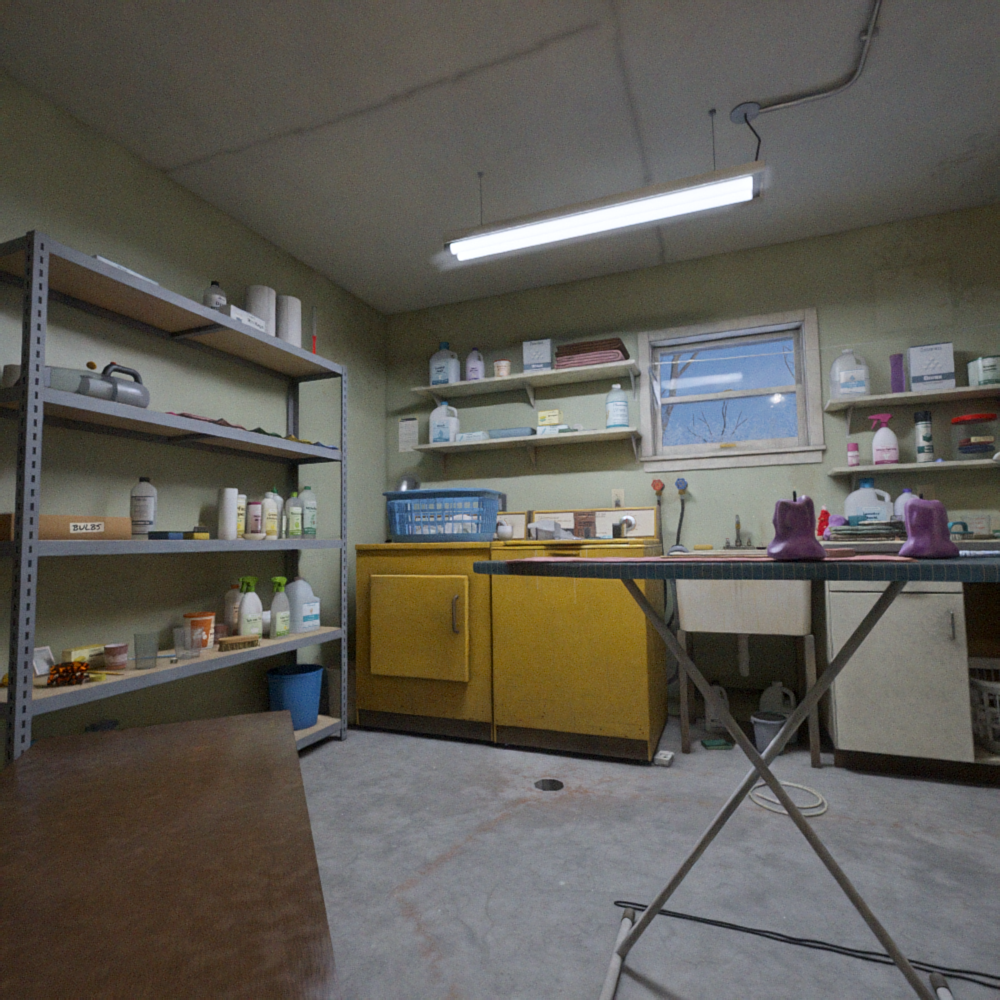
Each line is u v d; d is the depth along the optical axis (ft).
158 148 7.320
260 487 9.187
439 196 8.432
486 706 8.688
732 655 9.829
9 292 6.066
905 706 7.250
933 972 3.948
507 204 8.660
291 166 7.710
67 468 6.527
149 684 6.124
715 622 8.218
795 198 8.626
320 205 8.607
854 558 3.670
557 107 6.737
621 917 4.710
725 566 3.424
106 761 4.339
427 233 9.435
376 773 7.743
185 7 5.412
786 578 3.305
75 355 6.656
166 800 3.654
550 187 8.260
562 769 7.775
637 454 10.588
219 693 8.307
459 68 6.160
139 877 2.806
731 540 9.939
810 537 3.456
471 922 4.678
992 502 8.650
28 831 3.282
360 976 4.114
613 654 7.998
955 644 7.100
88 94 6.431
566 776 7.543
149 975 2.163
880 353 9.289
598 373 10.483
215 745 4.649
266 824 3.319
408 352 12.517
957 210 9.016
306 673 9.244
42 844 3.135
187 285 8.085
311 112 6.752
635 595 4.080
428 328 12.369
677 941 4.419
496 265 10.566
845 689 7.496
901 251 9.264
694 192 6.704
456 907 4.874
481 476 11.720
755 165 6.520
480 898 4.991
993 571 2.954
